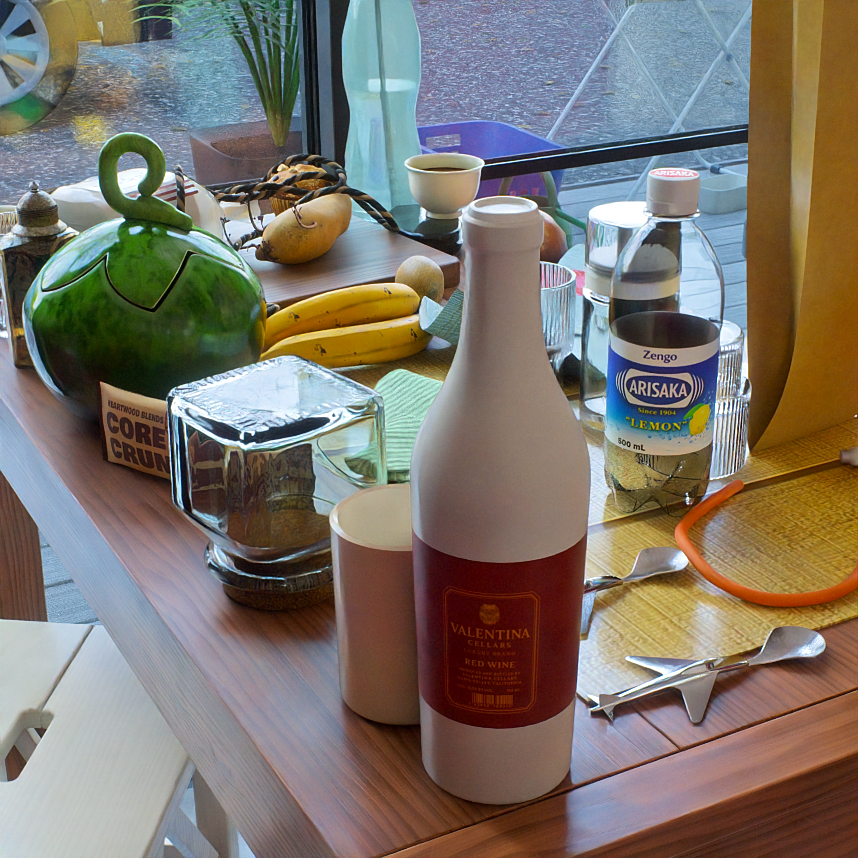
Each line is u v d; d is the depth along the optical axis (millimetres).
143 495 1035
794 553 950
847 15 966
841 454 1062
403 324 1244
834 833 822
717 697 809
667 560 936
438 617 692
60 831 1200
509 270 638
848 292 1039
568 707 722
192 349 1077
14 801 1234
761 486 1038
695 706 795
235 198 1451
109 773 1268
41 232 1212
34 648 1447
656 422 962
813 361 1055
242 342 1108
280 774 750
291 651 853
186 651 855
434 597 690
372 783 743
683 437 967
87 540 1111
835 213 1011
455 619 686
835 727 783
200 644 861
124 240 1089
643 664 829
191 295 1076
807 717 792
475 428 654
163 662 984
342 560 759
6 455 1329
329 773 751
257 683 824
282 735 780
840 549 955
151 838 1193
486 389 654
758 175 1037
